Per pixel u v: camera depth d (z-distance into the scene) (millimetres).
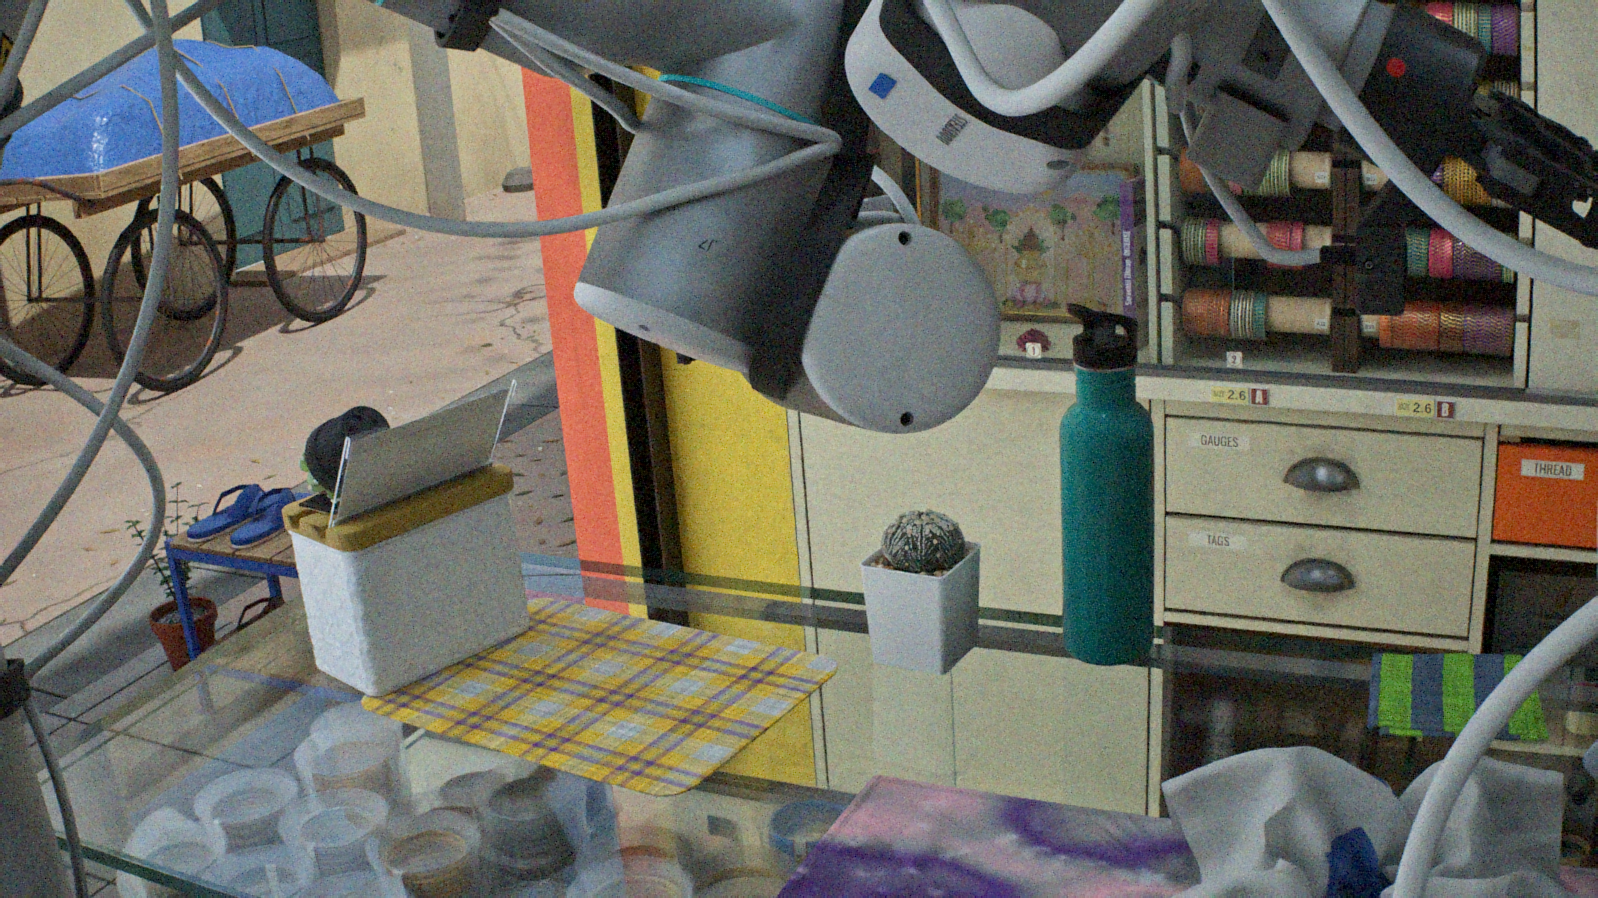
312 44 8233
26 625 3963
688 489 2594
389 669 1318
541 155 2506
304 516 1325
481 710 1285
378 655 1308
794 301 756
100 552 4424
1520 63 1990
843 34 762
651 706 1273
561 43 717
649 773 1175
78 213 5498
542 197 2531
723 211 758
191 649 3393
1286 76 685
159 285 689
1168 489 2249
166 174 663
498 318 6571
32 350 6621
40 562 4384
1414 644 2162
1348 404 2057
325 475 1287
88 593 4141
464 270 7506
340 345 6394
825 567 2532
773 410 2480
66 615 4015
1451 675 1191
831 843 1071
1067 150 590
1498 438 2023
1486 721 351
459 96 9229
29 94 6454
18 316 6533
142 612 4003
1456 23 1905
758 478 2531
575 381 2619
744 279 765
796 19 756
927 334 766
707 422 2537
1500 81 1926
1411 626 2156
